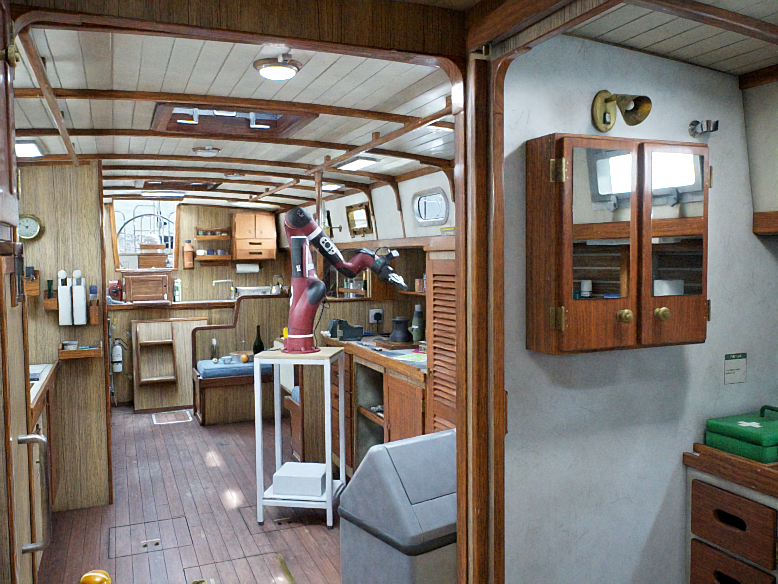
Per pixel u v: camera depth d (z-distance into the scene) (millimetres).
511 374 1592
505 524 1604
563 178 1460
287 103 2368
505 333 1580
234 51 1786
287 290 6860
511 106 1558
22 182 3516
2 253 1032
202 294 6829
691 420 1821
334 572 2913
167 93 2213
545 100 1594
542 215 1523
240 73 2001
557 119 1609
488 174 1433
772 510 1571
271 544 3205
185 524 3457
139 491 3952
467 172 1517
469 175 1509
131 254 9428
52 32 1579
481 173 1430
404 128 2576
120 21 1242
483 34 1351
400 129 2613
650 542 1784
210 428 5392
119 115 2538
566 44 1610
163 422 5608
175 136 2894
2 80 1059
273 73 1887
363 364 3591
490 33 1326
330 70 1982
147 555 3100
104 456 3731
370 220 4601
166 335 6249
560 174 1466
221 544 3210
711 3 1414
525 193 1584
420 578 1760
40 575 2915
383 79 2069
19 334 1116
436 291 2712
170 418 5745
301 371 4135
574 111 1627
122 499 3824
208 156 3412
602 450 1708
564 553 1676
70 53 1746
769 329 1922
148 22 1250
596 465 1702
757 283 1895
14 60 974
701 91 1782
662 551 1802
